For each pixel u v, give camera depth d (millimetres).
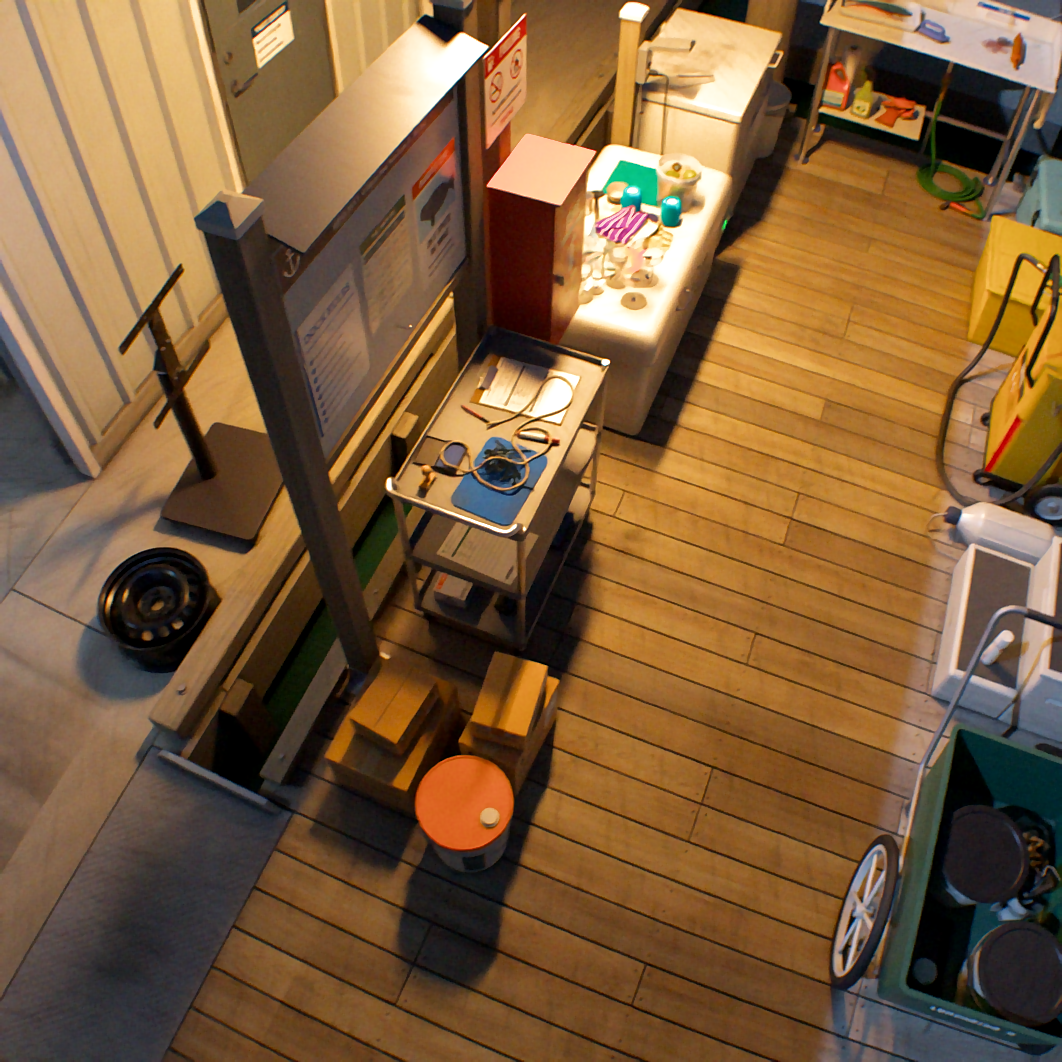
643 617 3599
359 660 3231
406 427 4099
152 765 3205
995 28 4645
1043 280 3505
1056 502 3771
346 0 4446
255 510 3740
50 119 2998
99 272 3530
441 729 3140
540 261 2990
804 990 2849
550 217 2830
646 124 4293
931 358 4428
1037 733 3342
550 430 2997
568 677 3451
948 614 3577
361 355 2465
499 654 3009
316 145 1963
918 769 2971
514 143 5297
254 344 1973
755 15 5245
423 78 2165
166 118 3555
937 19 4647
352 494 3899
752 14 5262
